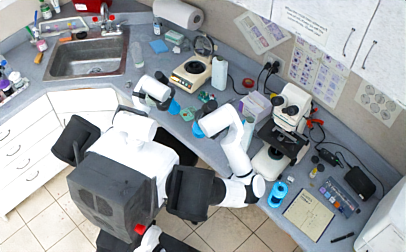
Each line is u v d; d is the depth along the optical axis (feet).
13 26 6.808
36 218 8.511
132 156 3.204
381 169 4.033
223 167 4.770
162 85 4.009
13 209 8.773
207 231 7.488
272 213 4.320
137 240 4.074
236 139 3.324
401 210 2.832
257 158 4.529
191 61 5.503
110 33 6.610
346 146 4.484
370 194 3.984
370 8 2.038
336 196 4.106
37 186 8.369
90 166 3.161
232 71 5.571
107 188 2.994
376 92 3.381
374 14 2.124
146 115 3.041
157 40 6.231
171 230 7.673
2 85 6.078
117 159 3.193
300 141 4.031
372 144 4.007
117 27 6.473
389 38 2.068
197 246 7.387
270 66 4.903
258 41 4.696
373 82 2.512
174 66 5.866
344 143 4.499
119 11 6.520
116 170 3.108
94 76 6.106
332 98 4.215
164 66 5.911
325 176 4.367
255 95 4.926
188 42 6.120
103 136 3.423
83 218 8.249
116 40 6.651
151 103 5.467
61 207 8.513
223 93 5.376
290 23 2.951
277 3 2.889
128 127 3.023
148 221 3.548
